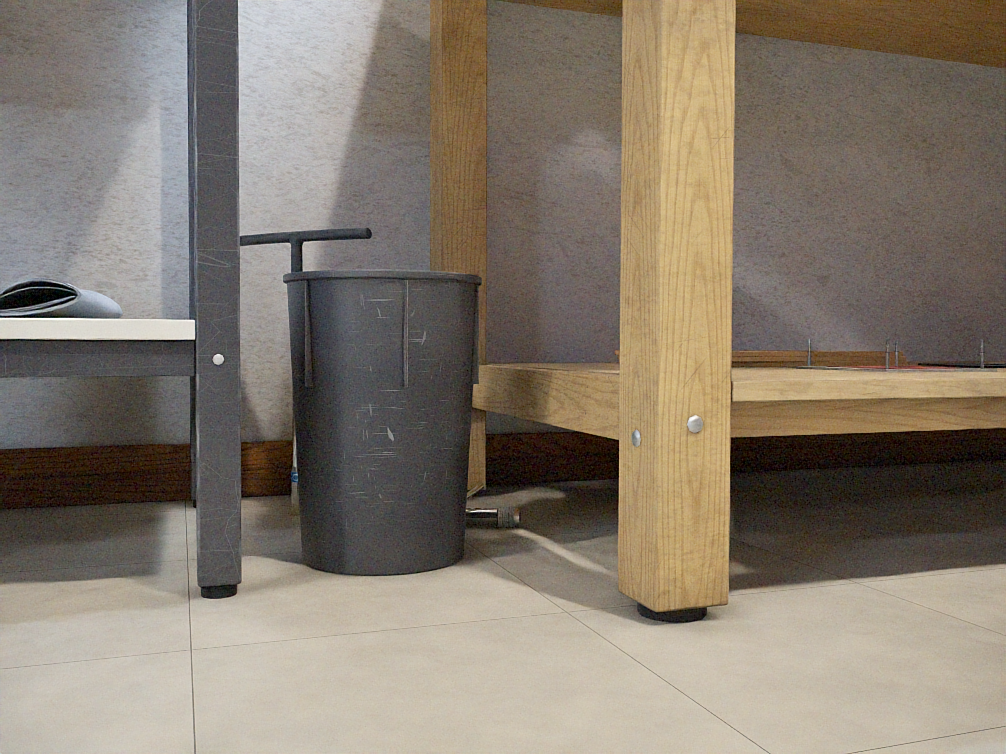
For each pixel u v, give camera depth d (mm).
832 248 1724
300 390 939
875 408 847
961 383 849
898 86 1762
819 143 1707
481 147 1367
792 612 798
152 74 1326
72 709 581
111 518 1211
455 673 647
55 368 787
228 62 818
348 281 893
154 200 1332
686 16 743
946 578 916
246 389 1383
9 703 591
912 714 579
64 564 960
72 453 1298
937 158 1799
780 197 1683
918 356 1799
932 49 1529
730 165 761
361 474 908
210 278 819
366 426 903
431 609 803
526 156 1518
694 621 771
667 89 739
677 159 744
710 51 751
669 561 754
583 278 1559
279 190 1389
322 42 1403
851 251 1739
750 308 1670
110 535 1105
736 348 1663
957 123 1812
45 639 718
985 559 998
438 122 1363
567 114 1540
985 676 645
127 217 1321
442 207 1351
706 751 525
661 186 741
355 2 1418
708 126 753
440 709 584
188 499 1352
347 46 1416
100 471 1311
